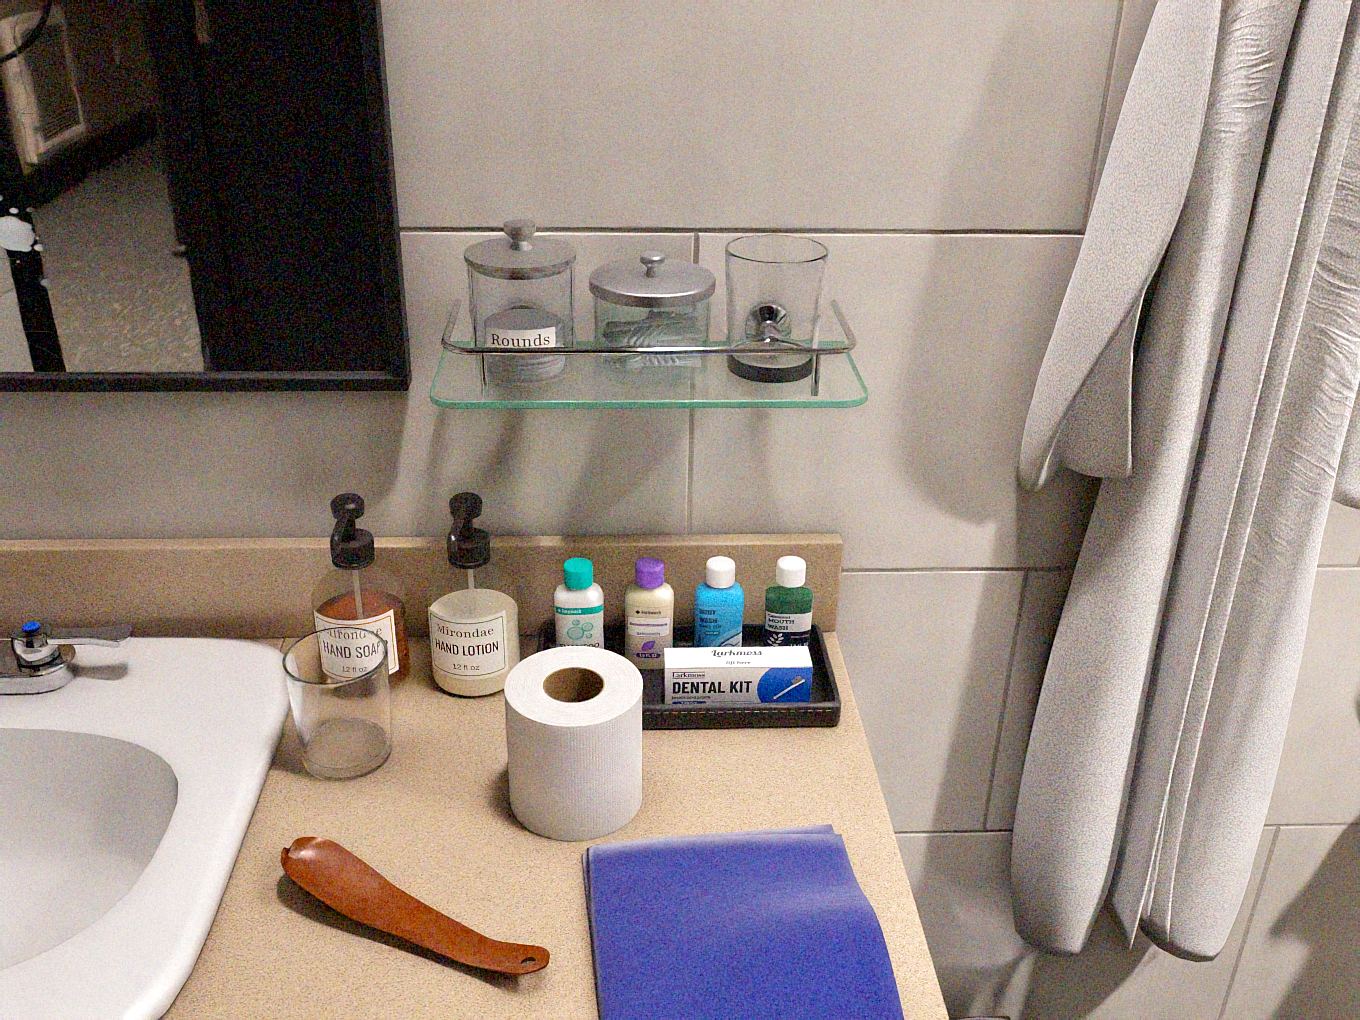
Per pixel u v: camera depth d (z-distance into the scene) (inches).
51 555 41.03
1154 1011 54.52
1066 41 35.90
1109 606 41.17
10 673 38.38
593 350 34.11
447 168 36.75
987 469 42.07
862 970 29.01
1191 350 37.08
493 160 36.70
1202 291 36.39
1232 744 43.31
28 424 39.77
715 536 42.41
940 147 37.11
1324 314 37.44
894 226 38.13
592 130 36.44
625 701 33.54
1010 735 47.27
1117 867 47.21
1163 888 45.84
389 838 34.33
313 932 31.31
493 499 41.73
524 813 34.60
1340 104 33.53
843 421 41.02
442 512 41.86
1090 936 52.27
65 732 37.45
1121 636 41.27
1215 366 38.00
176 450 40.41
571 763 33.09
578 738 32.73
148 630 42.49
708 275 35.66
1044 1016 54.34
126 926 30.50
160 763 36.57
